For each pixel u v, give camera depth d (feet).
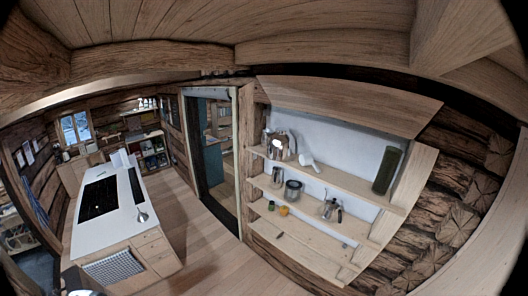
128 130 9.662
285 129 3.290
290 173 3.948
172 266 4.114
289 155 3.243
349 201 2.955
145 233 3.234
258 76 3.199
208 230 6.697
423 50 0.587
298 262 3.711
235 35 2.377
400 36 1.113
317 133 3.141
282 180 4.212
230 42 2.862
